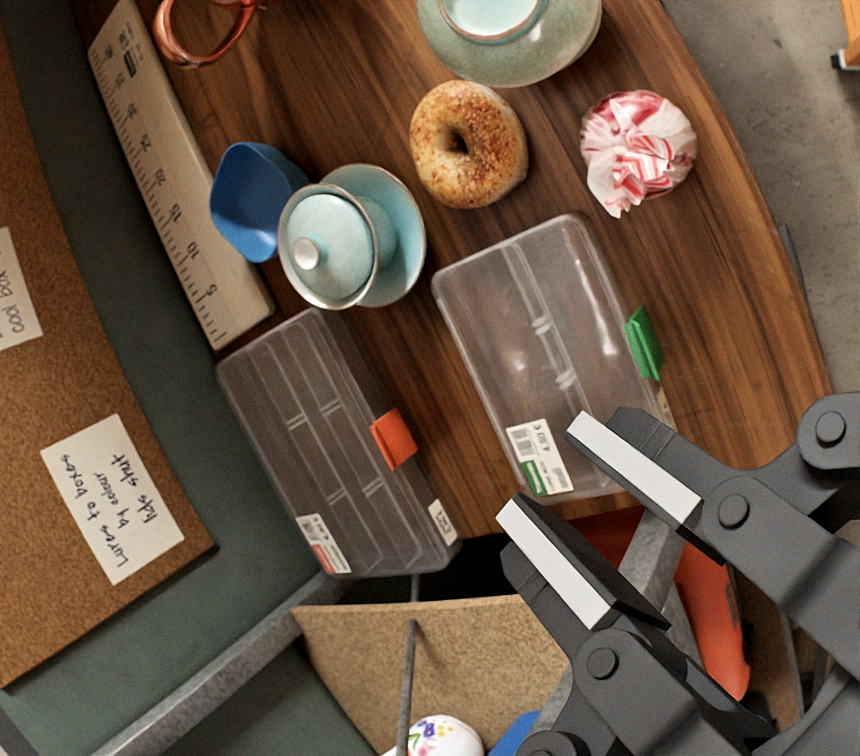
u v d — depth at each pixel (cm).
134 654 51.8
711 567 60.0
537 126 41.7
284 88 52.4
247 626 62.6
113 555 53.6
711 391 41.3
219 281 64.0
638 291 42.0
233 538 65.5
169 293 69.2
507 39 32.0
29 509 48.6
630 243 41.1
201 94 58.2
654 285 41.2
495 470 54.3
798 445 7.7
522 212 44.8
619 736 7.2
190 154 60.2
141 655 52.3
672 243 39.5
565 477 45.8
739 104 100.1
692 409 42.5
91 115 66.6
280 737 59.6
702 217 37.7
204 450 66.5
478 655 49.3
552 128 41.2
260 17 50.9
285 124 53.7
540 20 31.0
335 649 61.4
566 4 30.0
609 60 37.1
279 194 56.2
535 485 47.5
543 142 42.0
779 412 38.7
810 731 5.3
